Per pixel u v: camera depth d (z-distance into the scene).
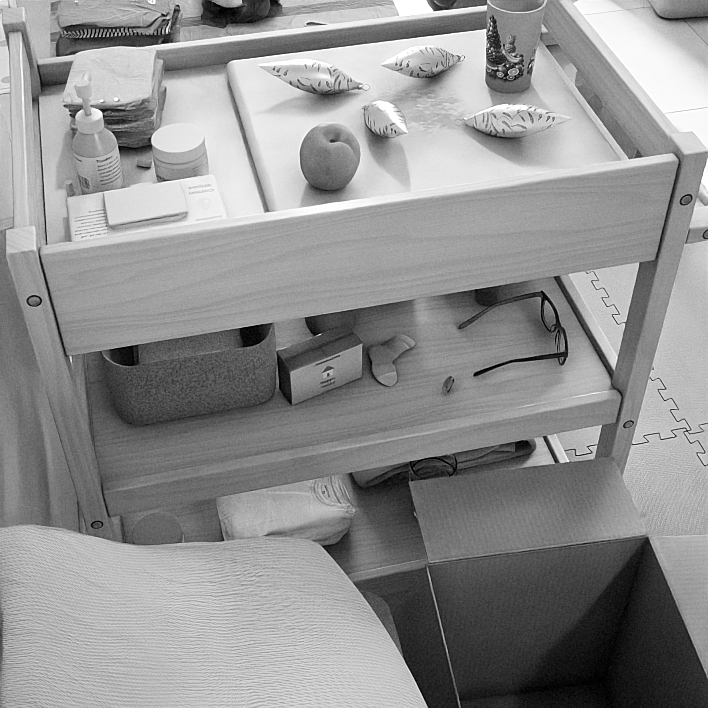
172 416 1.544
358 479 1.872
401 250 1.280
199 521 1.839
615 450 1.645
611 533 1.512
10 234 1.173
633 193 1.303
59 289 1.203
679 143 1.288
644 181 1.294
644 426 2.199
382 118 1.406
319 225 1.226
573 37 1.548
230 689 1.061
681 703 1.454
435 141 1.451
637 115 1.394
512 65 1.502
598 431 2.190
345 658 1.120
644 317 1.456
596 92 1.503
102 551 1.120
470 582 1.530
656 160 1.285
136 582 1.110
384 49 1.628
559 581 1.561
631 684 1.654
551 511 1.544
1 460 1.267
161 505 1.496
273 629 1.118
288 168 1.409
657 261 1.390
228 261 1.231
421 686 1.433
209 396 1.531
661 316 1.459
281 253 1.241
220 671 1.070
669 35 3.371
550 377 1.614
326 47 1.679
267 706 1.057
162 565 1.138
